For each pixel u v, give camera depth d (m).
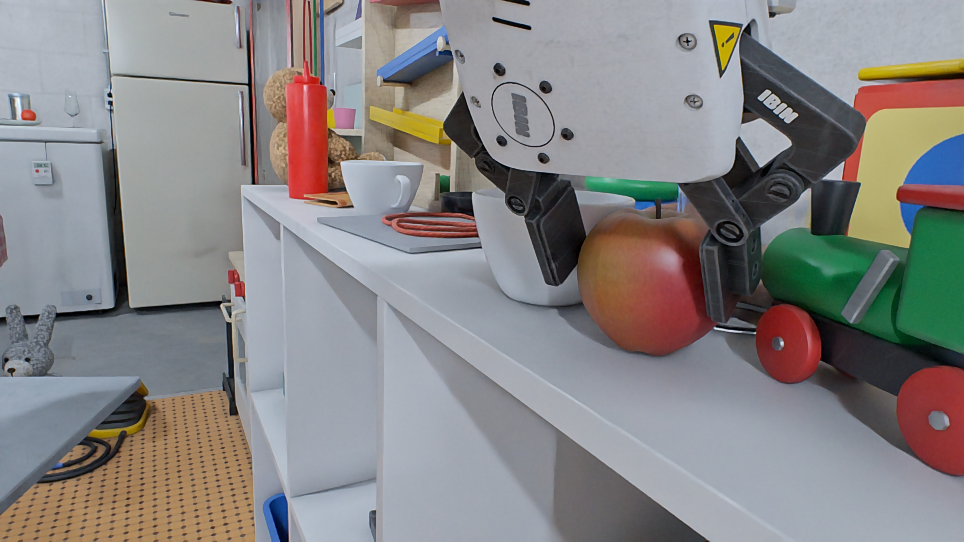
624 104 0.189
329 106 0.994
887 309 0.205
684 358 0.275
